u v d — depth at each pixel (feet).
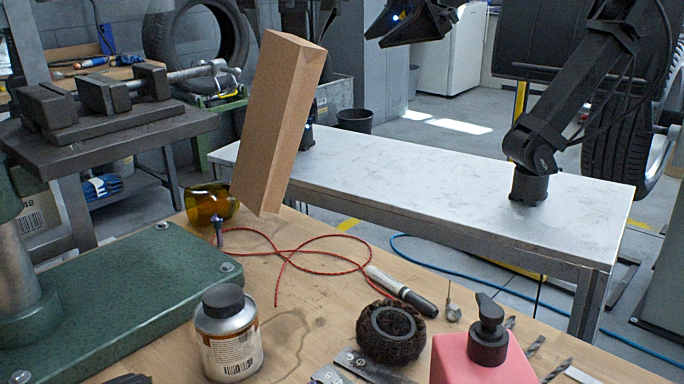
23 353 1.941
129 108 2.015
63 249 2.855
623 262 7.591
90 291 2.286
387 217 3.030
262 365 2.000
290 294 2.409
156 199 9.949
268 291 2.435
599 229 2.650
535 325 2.170
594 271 2.449
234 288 1.923
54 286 2.112
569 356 2.003
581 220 2.740
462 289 2.408
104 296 2.250
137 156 10.507
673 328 6.116
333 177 3.338
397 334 1.946
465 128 13.260
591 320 2.532
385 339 1.878
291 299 2.375
